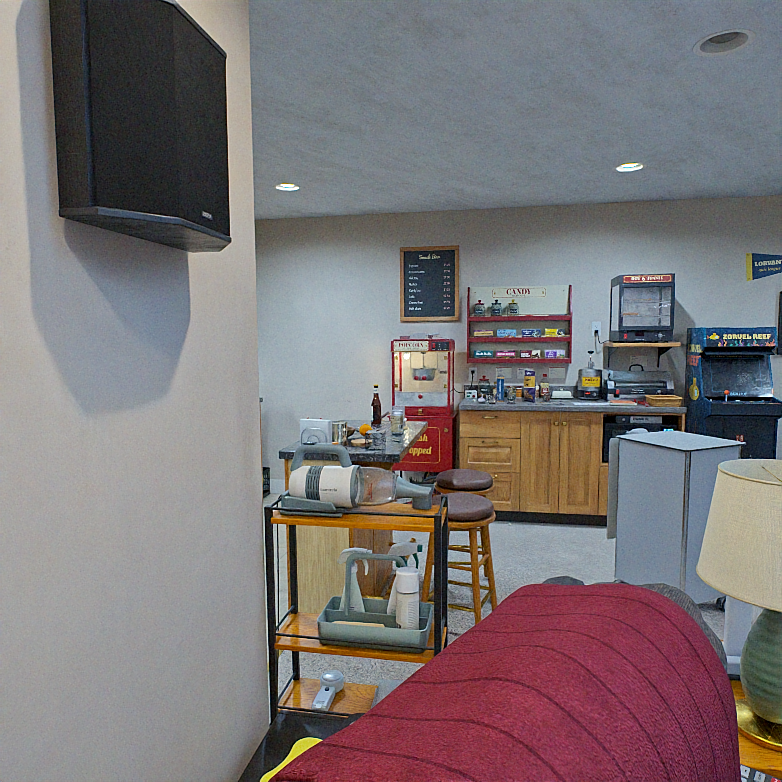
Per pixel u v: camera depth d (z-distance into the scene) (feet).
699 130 9.840
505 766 1.632
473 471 10.844
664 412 13.490
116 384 3.177
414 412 15.114
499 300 15.904
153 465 3.524
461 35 6.686
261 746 4.650
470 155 11.141
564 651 2.157
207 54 3.133
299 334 17.095
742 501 3.666
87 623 2.966
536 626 2.533
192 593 3.987
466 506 8.648
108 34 2.610
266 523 5.110
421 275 16.228
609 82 7.954
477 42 6.849
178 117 2.865
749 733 3.849
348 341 16.838
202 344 4.090
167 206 2.845
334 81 7.868
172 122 2.834
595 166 11.915
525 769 1.637
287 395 17.342
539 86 8.072
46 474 2.689
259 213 16.162
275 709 5.265
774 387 14.852
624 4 6.070
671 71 7.627
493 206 15.532
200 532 4.087
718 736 2.325
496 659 2.173
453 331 16.248
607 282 15.372
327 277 16.778
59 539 2.772
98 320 3.029
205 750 4.179
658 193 14.213
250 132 4.828
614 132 9.922
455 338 16.256
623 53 7.133
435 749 1.734
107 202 2.656
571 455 14.072
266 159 11.284
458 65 7.430
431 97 8.422
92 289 2.981
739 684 4.477
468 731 1.796
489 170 12.158
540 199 14.771
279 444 17.535
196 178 3.044
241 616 4.751
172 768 3.754
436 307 16.233
